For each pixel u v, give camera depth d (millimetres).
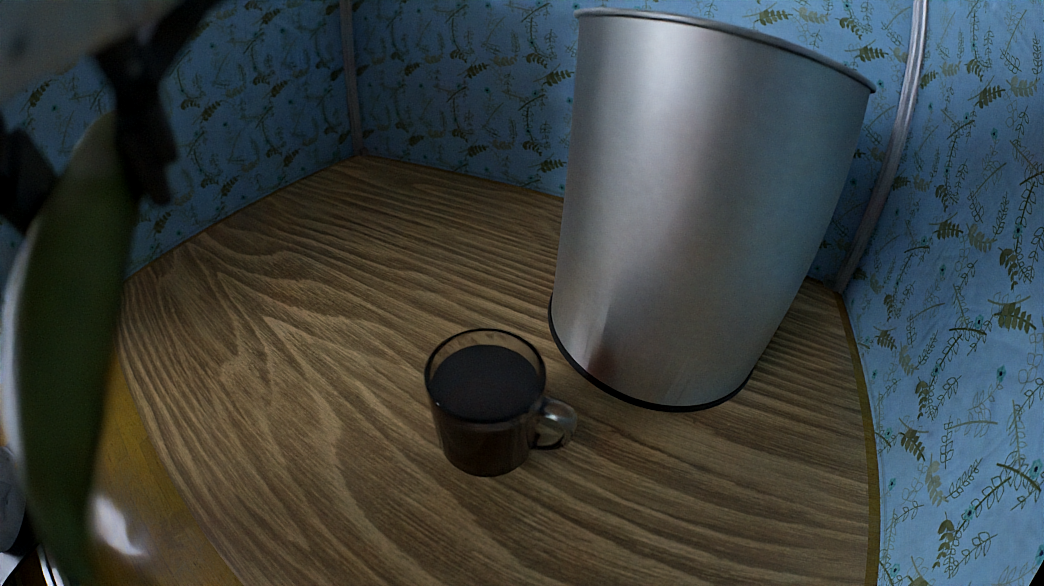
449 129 720
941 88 189
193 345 346
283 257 500
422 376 344
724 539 204
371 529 220
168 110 435
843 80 137
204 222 577
